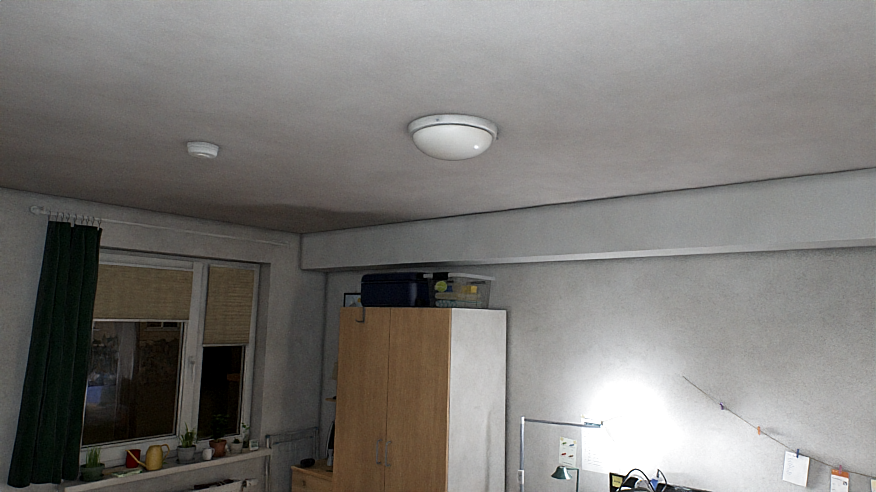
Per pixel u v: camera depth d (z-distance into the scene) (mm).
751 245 2577
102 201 3419
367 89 1632
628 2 1156
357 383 3563
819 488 2525
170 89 1668
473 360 3314
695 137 1980
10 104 1823
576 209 3106
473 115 1819
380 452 3379
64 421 3032
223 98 1728
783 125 1841
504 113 1795
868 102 1636
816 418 2560
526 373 3496
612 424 2928
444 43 1347
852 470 2460
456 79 1549
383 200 3185
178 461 3699
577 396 3275
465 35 1307
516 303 3595
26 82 1642
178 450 3681
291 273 4496
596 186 2732
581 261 3351
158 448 3551
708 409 2840
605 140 2037
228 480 3869
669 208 2795
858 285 2518
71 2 1208
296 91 1659
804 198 2444
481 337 3388
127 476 3380
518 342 3555
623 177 2550
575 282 3360
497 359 3503
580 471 3215
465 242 3553
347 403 3599
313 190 2973
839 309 2551
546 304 3463
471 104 1727
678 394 2935
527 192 2897
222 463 3841
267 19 1258
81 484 3197
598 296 3262
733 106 1691
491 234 3437
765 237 2521
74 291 3099
